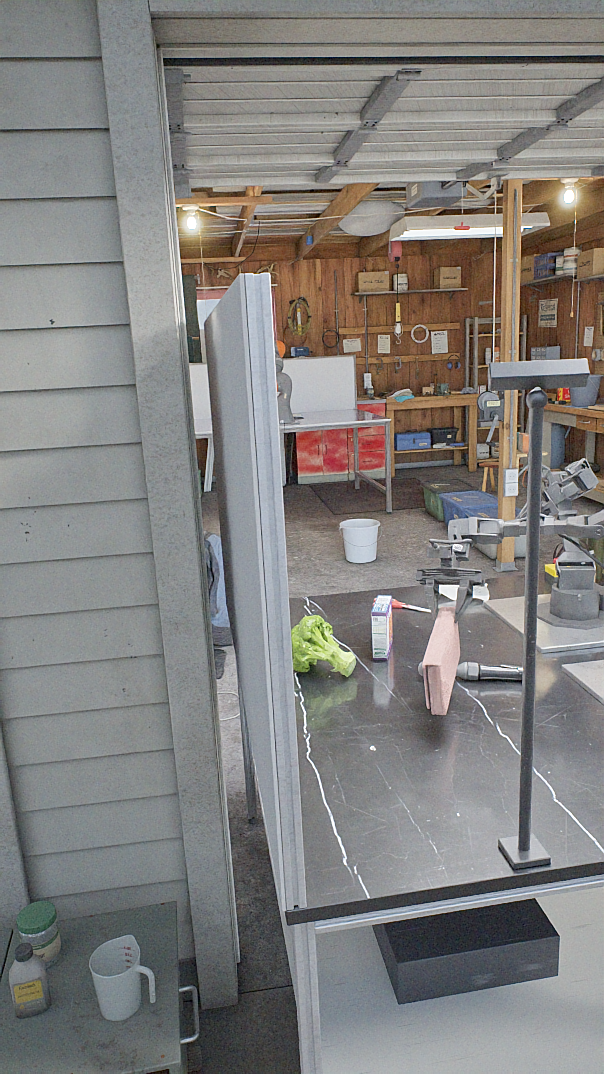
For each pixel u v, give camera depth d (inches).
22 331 56.40
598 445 295.43
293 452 353.11
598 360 286.12
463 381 366.85
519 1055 55.85
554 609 81.15
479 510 225.68
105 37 51.01
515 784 52.58
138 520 60.90
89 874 68.11
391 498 301.79
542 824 48.13
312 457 341.00
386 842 47.16
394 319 355.17
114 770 66.03
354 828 48.69
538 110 102.30
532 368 37.89
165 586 60.96
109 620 62.68
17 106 52.57
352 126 101.49
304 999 43.99
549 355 320.24
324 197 239.99
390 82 84.97
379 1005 60.67
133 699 64.44
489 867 44.47
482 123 102.97
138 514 60.82
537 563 40.52
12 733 63.95
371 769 55.35
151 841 68.35
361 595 93.86
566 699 64.44
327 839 47.74
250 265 340.81
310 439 338.86
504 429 191.71
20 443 58.05
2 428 57.70
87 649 62.85
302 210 260.91
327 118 99.07
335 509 286.78
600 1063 54.92
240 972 75.68
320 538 245.42
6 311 55.69
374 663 73.68
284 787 39.92
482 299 358.35
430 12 53.32
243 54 57.75
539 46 59.47
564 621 79.49
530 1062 55.27
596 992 60.85
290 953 66.35
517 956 61.33
